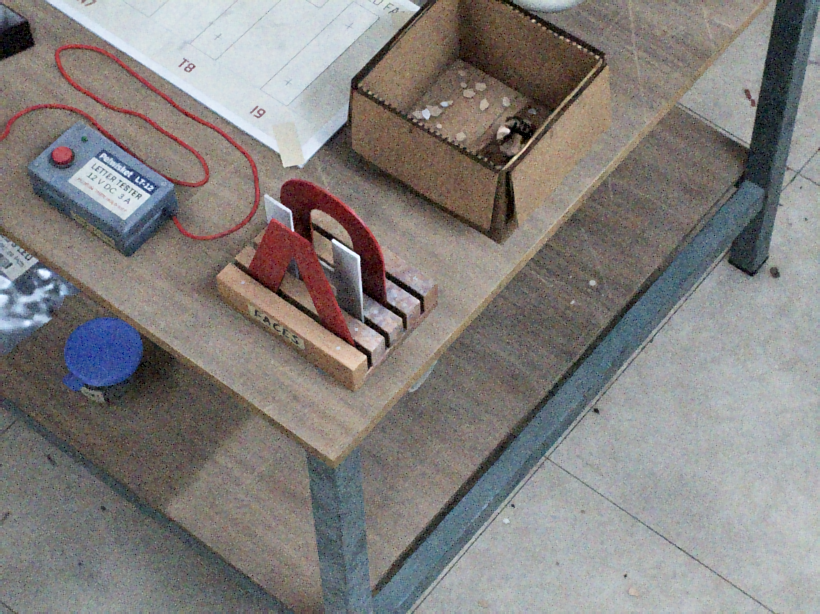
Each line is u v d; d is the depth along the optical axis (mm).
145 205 2106
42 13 2298
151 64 2252
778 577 2810
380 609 2575
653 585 2807
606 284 2806
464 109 2214
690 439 2923
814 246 3090
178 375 2743
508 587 2809
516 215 2075
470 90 2225
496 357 2749
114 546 2852
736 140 3196
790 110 2775
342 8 2288
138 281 2111
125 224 2094
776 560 2823
